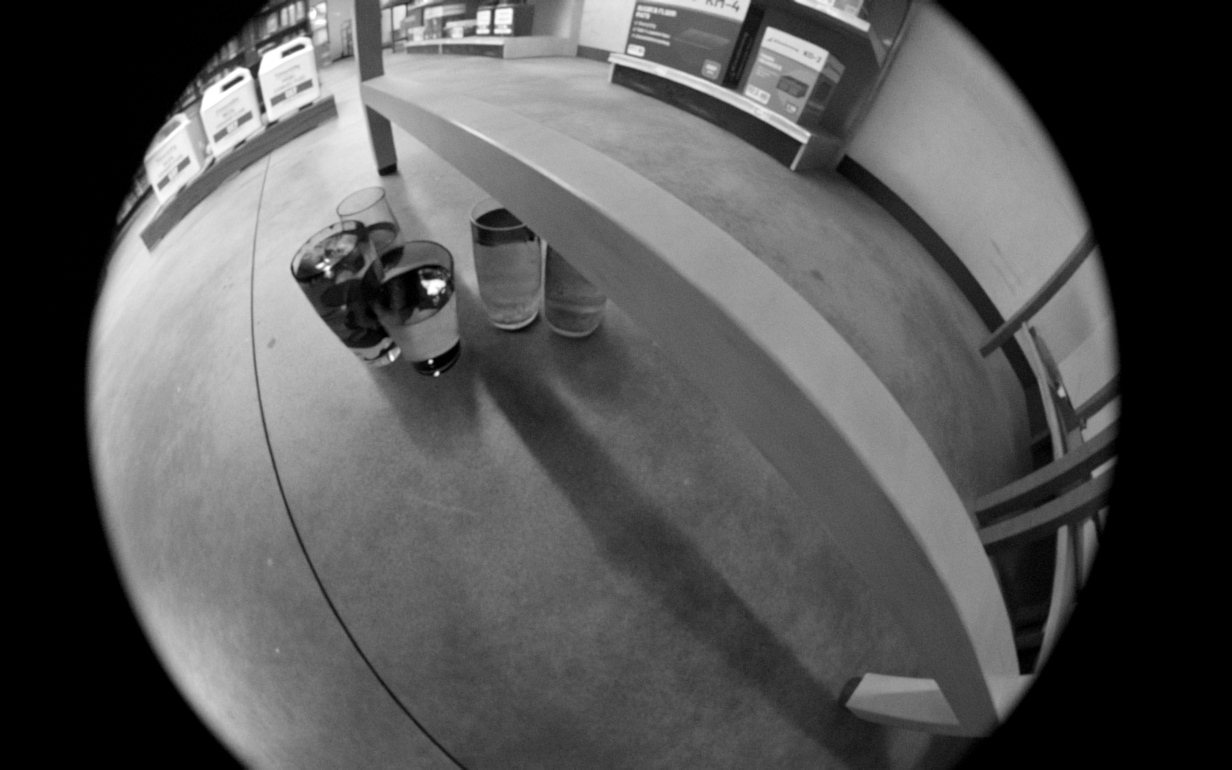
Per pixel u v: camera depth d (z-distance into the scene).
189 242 0.374
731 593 0.271
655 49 0.832
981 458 0.418
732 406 0.141
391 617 0.215
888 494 0.093
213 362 0.272
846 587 0.280
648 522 0.294
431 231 0.431
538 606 0.246
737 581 0.277
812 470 0.120
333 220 0.429
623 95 0.958
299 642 0.173
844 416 0.104
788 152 0.801
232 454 0.234
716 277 0.124
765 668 0.235
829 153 0.898
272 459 0.251
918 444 0.105
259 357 0.295
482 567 0.254
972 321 0.733
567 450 0.315
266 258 0.372
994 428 0.481
